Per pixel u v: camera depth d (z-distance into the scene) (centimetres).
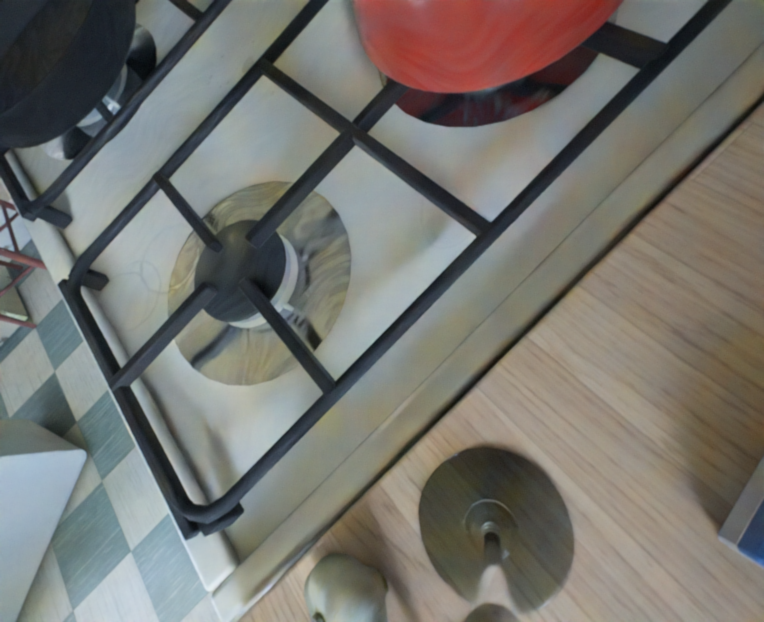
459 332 24.0
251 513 25.5
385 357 25.2
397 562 19.1
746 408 16.3
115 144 41.0
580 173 24.0
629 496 16.8
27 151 46.2
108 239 33.0
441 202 23.0
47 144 44.7
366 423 24.5
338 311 26.9
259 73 32.0
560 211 23.8
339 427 25.0
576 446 17.9
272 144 33.4
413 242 26.6
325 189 30.2
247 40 38.0
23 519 129.8
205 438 28.2
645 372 17.7
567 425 18.2
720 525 15.6
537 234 23.9
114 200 38.7
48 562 139.3
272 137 33.6
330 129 31.6
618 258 19.3
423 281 25.6
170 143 38.0
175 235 34.6
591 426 17.9
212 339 30.1
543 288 21.8
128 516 133.1
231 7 40.2
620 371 18.0
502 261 24.2
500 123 26.7
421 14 20.0
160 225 35.6
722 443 16.2
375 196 28.5
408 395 24.0
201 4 42.1
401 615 18.5
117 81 43.1
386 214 27.8
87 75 34.4
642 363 17.8
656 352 17.8
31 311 179.0
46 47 42.3
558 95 25.8
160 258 34.5
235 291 27.8
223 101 31.9
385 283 26.5
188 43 36.2
